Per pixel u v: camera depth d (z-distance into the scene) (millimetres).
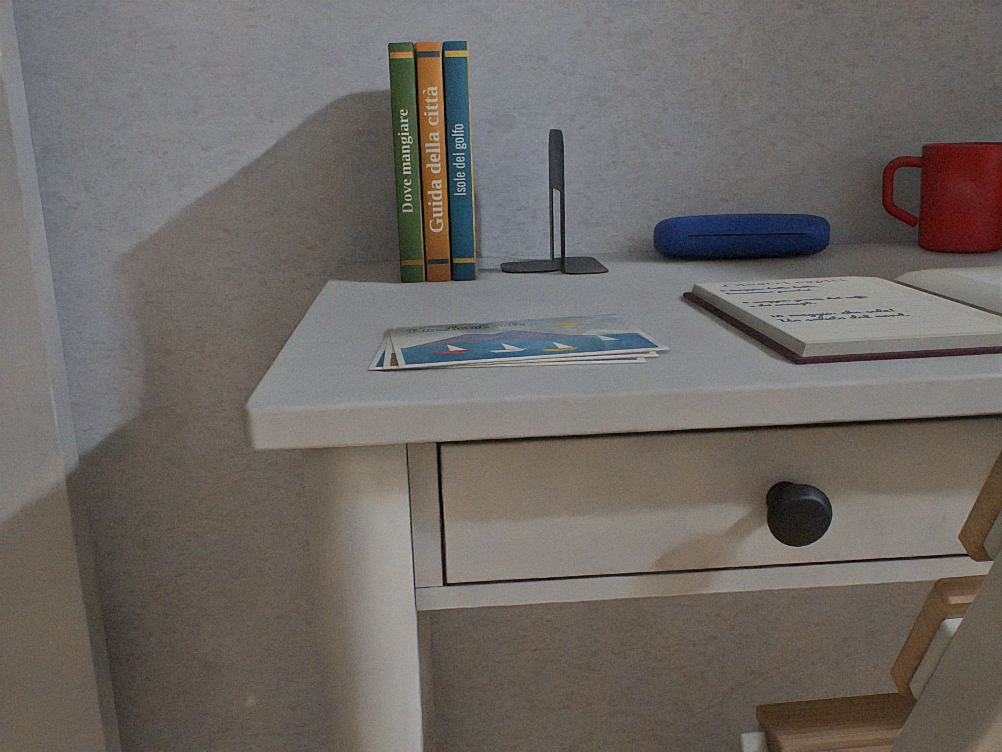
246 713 1055
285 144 909
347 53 893
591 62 910
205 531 999
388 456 491
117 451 972
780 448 520
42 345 816
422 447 508
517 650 1059
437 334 590
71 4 866
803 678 1093
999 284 642
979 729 350
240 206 920
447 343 565
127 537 995
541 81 911
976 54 933
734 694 1091
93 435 966
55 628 880
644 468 517
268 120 903
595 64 910
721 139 936
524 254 951
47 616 876
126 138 898
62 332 938
